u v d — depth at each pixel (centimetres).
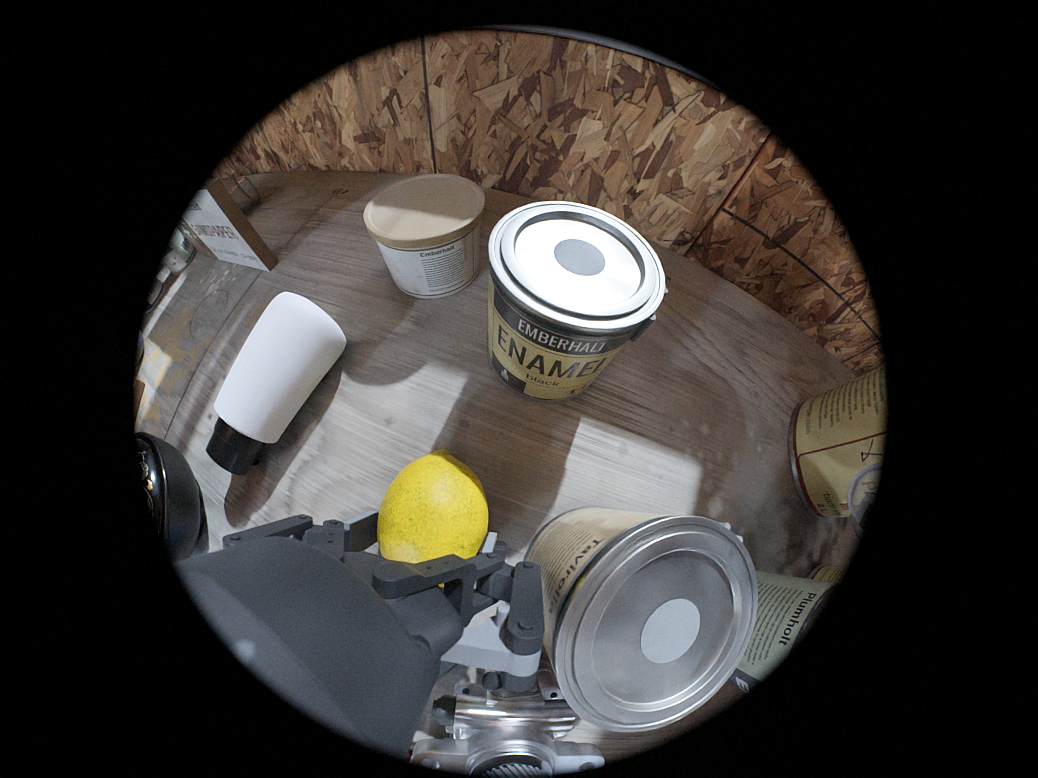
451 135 28.9
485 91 22.2
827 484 19.5
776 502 23.2
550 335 14.8
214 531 17.9
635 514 13.7
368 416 23.3
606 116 21.6
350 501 20.8
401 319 26.7
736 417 26.2
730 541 10.4
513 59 17.9
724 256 31.1
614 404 25.5
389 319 26.6
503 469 22.8
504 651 6.8
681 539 10.2
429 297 27.4
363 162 35.3
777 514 22.8
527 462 23.2
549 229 16.1
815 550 21.4
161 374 22.2
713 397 26.7
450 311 27.4
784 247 24.7
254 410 16.6
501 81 20.7
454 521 15.1
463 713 10.2
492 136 28.0
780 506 23.1
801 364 30.2
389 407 23.7
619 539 10.7
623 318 13.8
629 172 27.0
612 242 16.2
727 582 10.0
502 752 8.3
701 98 15.4
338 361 24.8
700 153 20.9
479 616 18.8
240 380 16.0
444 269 24.1
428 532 14.4
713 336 29.5
